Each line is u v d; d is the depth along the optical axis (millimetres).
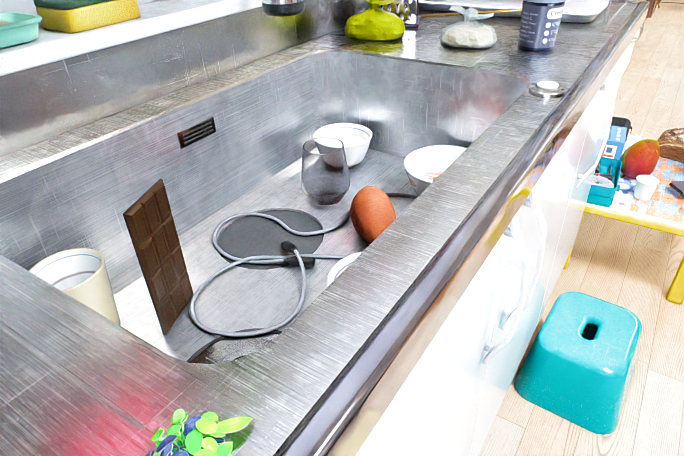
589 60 804
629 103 2924
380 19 929
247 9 804
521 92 754
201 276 675
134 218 498
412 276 367
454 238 395
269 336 573
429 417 498
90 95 633
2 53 533
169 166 701
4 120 558
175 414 267
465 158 525
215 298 637
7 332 331
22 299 359
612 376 1104
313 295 636
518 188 471
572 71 759
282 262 689
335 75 936
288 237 753
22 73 560
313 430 257
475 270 416
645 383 1287
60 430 269
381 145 958
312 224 780
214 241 734
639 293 1569
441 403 528
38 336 328
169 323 586
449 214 436
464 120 841
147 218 521
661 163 1706
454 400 586
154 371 301
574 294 1313
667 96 2999
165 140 684
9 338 327
